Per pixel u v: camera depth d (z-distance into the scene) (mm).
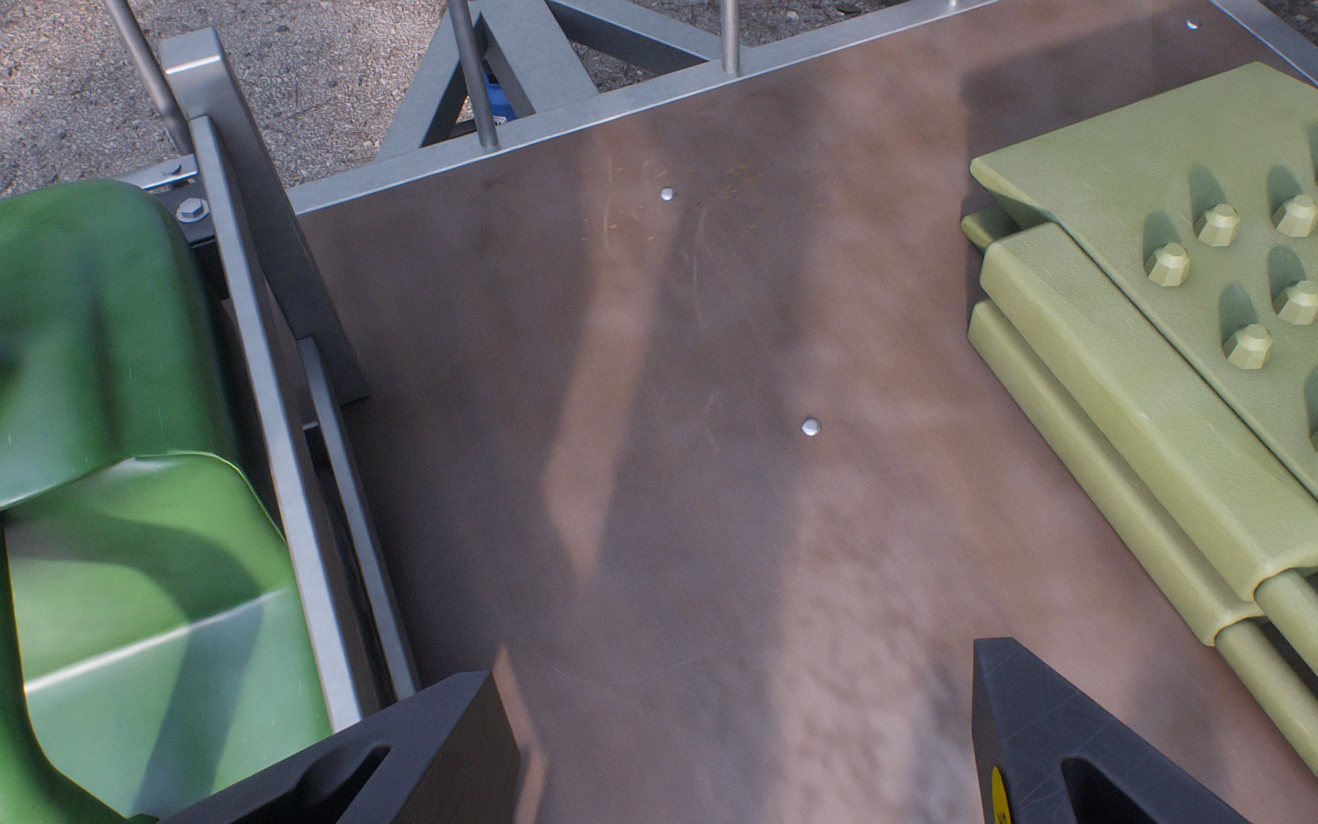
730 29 808
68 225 407
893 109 805
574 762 534
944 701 542
